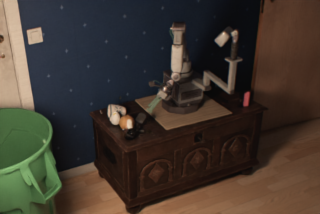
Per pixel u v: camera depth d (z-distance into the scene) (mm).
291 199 2434
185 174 2486
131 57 2652
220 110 2447
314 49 2832
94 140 2780
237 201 2486
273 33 2705
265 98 2946
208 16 2689
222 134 2436
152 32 2616
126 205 2462
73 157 2869
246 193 2536
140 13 2532
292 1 2621
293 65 2860
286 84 2926
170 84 2142
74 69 2568
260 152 2877
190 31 2698
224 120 2377
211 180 2563
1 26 2313
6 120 2284
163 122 2415
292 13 2663
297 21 2698
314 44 2812
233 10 2726
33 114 2169
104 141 2602
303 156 2770
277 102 2986
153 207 2546
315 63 2890
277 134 3038
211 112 2441
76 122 2747
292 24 2702
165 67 2765
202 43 2769
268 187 2554
